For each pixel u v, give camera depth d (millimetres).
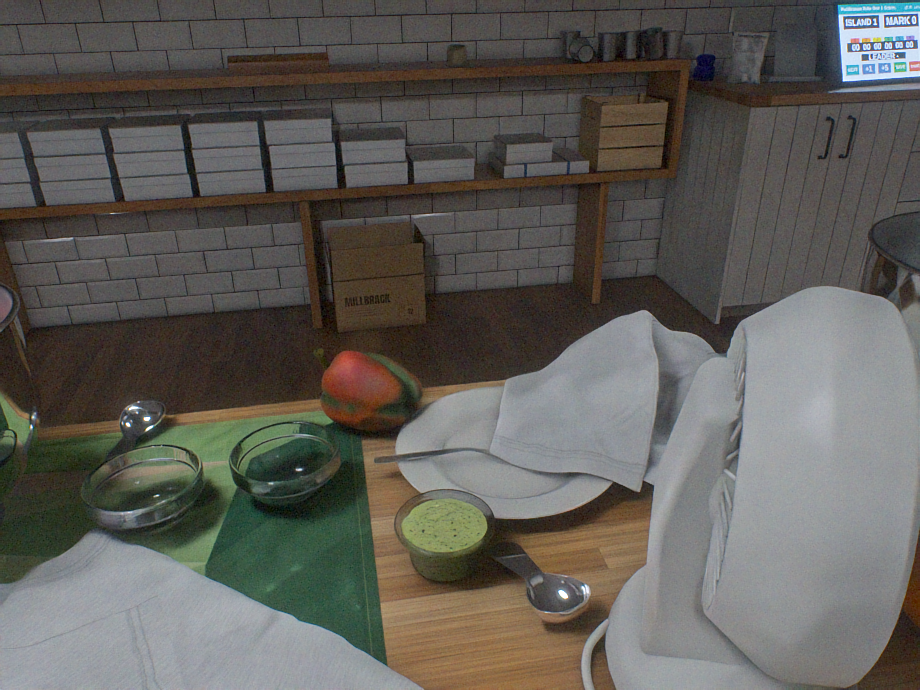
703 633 404
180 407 2494
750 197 2780
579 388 670
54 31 2621
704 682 403
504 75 2685
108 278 3061
